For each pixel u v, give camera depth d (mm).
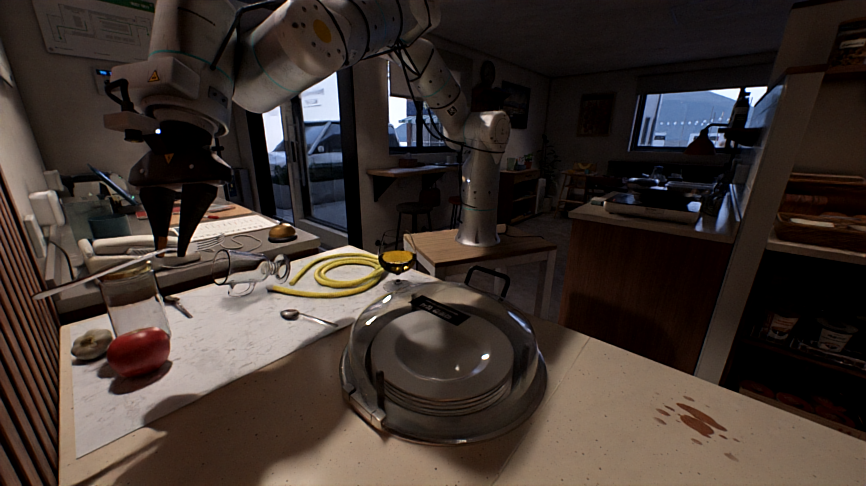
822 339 1132
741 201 1318
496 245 1056
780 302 1271
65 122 1468
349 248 1010
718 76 3831
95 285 663
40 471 301
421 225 3501
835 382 1339
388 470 339
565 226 4597
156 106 409
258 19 3297
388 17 590
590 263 1542
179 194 1558
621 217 1448
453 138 1031
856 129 1334
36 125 1408
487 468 342
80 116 1498
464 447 365
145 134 388
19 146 841
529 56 3850
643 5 2361
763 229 1120
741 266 1180
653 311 1405
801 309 1469
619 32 2960
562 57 3884
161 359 470
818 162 1421
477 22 2735
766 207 1104
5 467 234
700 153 2008
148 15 1589
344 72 2541
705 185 2198
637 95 4397
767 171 1084
